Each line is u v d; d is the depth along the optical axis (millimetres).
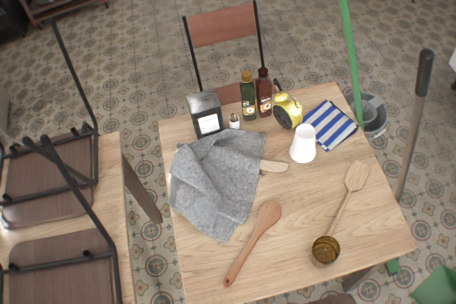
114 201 1135
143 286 1689
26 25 3053
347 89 2258
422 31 2536
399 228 983
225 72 2446
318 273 943
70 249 1031
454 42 2444
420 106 623
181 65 2534
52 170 1206
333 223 1005
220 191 1108
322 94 1295
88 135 1265
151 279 1707
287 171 1133
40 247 1042
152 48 2683
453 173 1837
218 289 949
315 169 1126
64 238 1054
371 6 2754
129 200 1969
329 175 1109
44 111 2447
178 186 1058
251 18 1575
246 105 1181
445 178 1827
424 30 2542
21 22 2945
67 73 2652
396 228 984
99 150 1257
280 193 1093
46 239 1056
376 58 2397
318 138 1176
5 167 1264
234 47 2585
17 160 1251
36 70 2738
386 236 975
